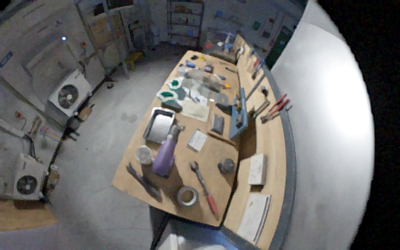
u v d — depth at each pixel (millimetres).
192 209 510
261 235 207
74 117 1807
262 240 189
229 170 512
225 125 645
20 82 429
